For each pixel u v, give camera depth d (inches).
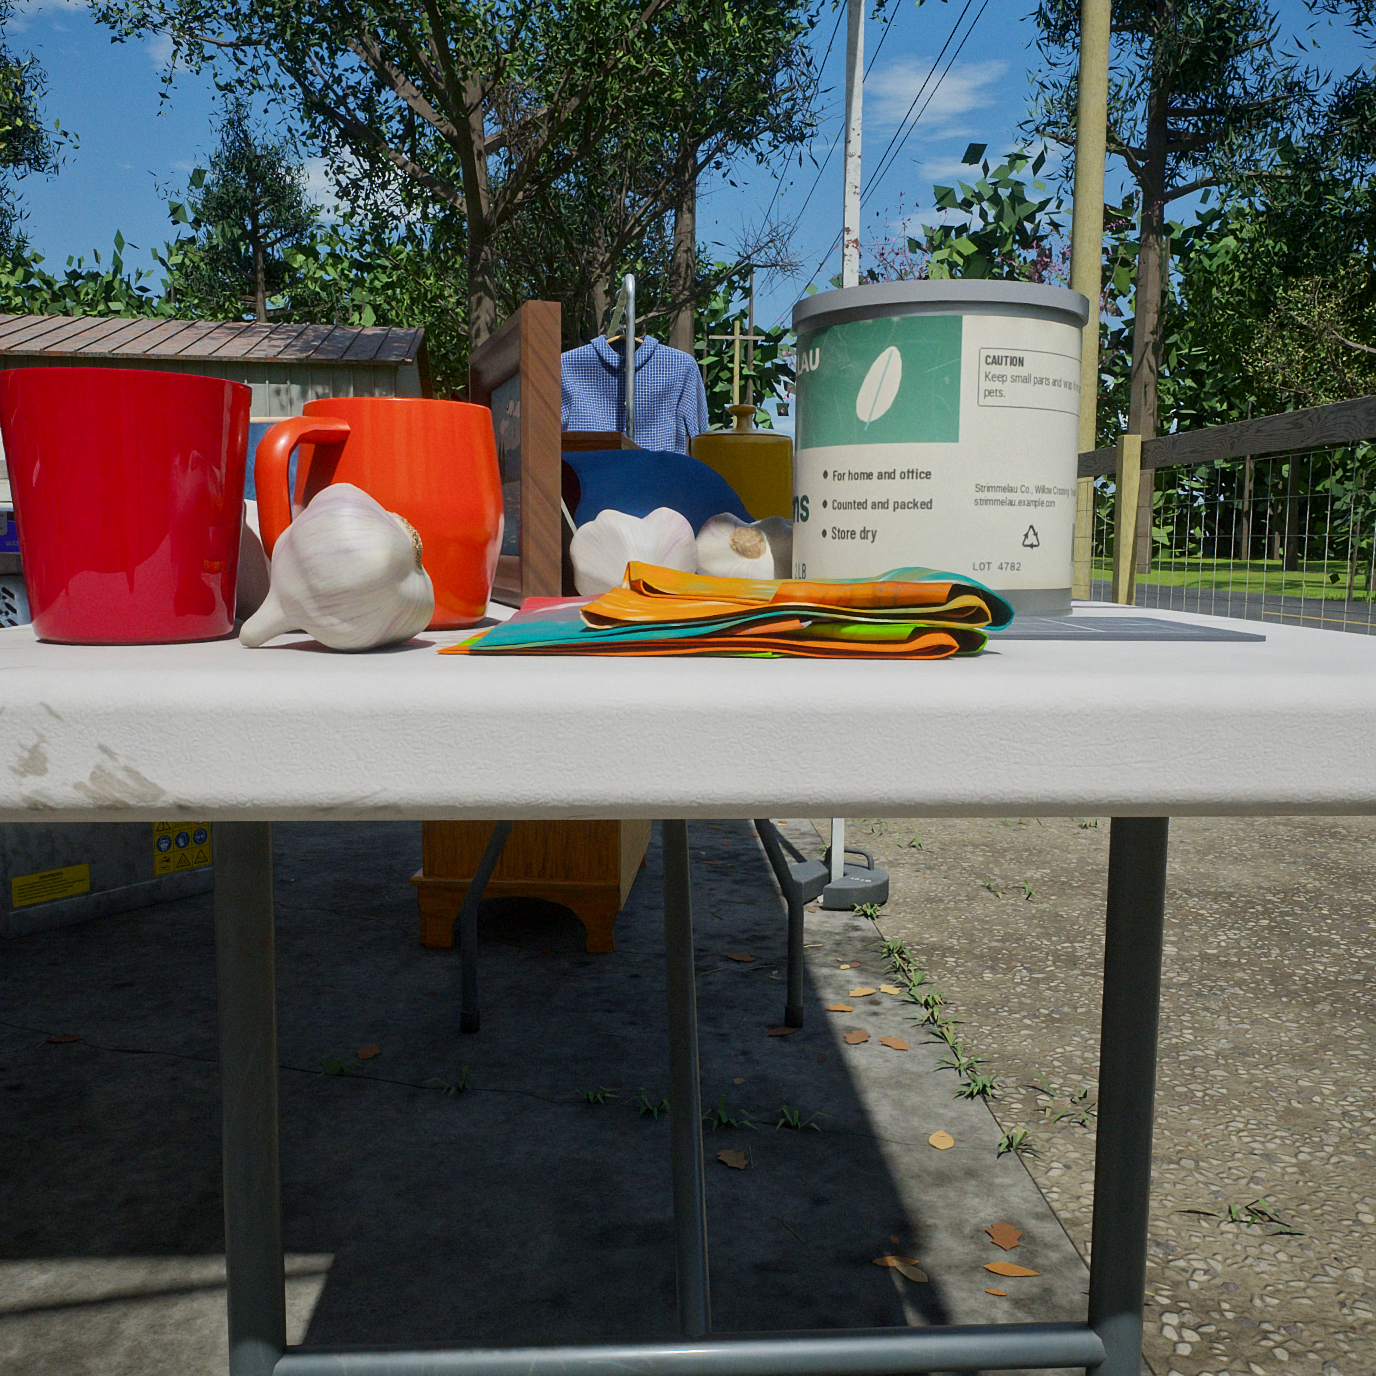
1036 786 15.02
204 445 17.68
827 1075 74.74
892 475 25.82
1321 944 100.47
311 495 20.38
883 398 25.75
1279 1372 48.36
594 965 93.69
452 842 96.72
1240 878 120.20
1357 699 15.23
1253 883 118.38
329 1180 61.99
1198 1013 85.41
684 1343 23.57
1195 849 131.51
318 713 14.40
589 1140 66.37
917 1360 23.63
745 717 14.70
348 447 20.06
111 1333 49.95
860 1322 51.09
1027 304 25.43
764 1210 59.58
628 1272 54.43
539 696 14.61
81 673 14.53
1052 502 26.37
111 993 87.05
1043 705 14.96
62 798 14.36
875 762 14.86
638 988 88.96
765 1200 60.49
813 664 15.88
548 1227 57.94
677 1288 24.47
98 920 103.53
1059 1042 80.21
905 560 25.88
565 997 87.08
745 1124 68.36
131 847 105.87
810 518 27.41
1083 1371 48.19
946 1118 69.29
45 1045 78.07
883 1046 79.12
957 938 101.15
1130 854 22.81
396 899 110.34
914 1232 57.80
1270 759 15.16
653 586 20.72
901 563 25.91
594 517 32.01
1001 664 16.11
